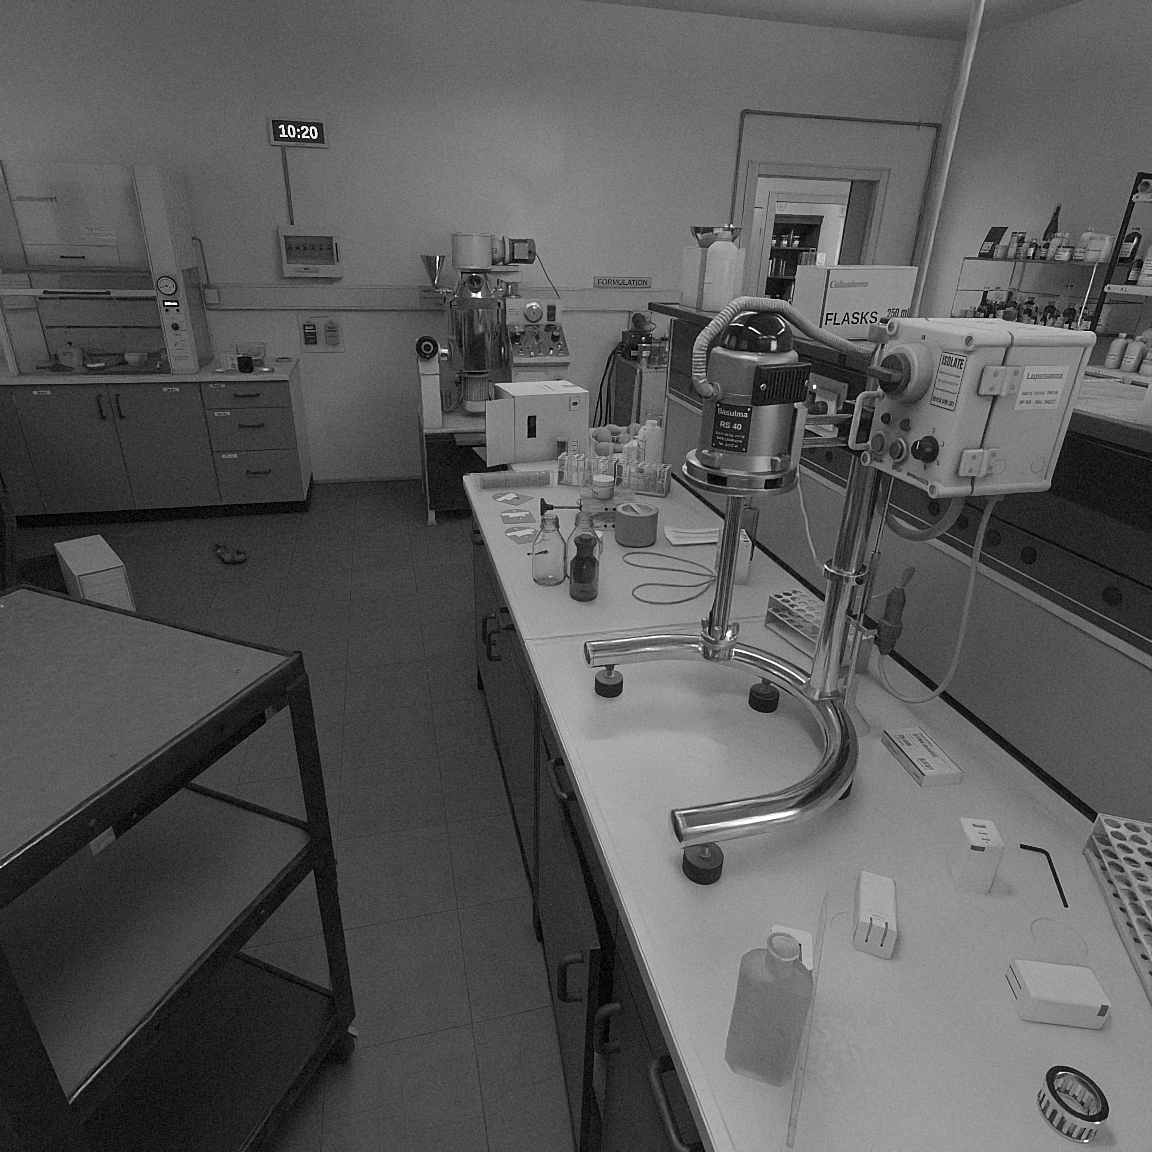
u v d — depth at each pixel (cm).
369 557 415.2
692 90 486.8
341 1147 148.0
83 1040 100.4
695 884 98.8
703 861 98.5
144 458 434.9
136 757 96.4
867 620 114.9
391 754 259.5
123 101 417.4
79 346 437.4
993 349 80.8
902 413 92.4
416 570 400.9
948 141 134.1
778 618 166.4
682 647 137.2
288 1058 144.9
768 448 95.2
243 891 123.7
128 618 130.3
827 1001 84.1
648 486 252.2
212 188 444.5
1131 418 97.2
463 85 454.2
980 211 508.0
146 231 392.1
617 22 460.4
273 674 114.8
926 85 522.4
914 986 86.1
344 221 468.8
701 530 217.7
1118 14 405.9
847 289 163.0
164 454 436.7
